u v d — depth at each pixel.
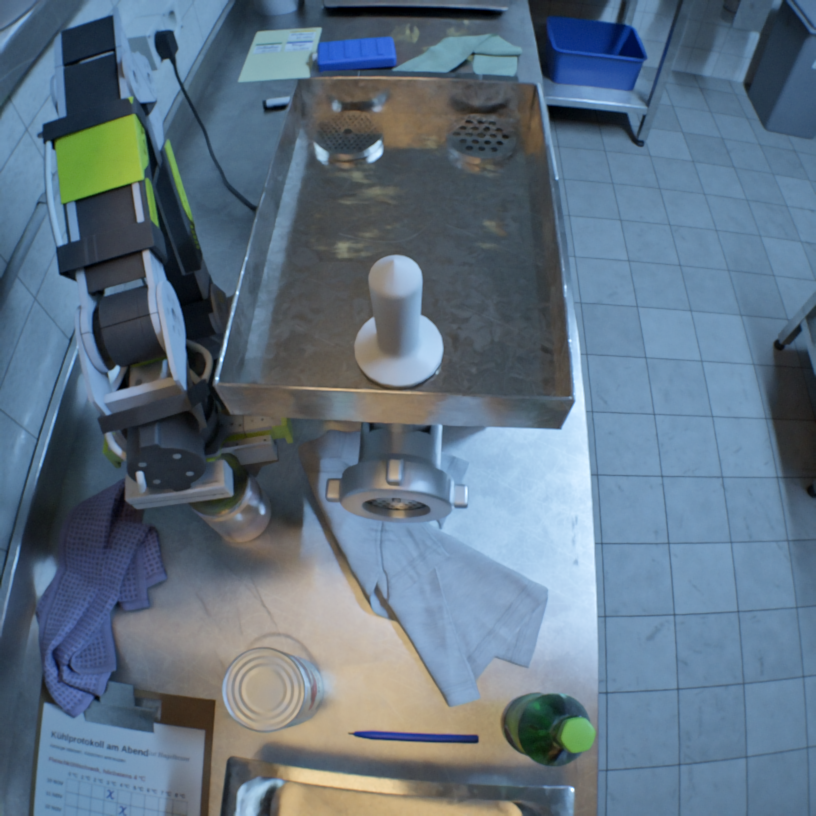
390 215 0.512
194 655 0.624
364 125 0.558
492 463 0.730
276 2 1.217
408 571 0.662
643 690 1.383
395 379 0.428
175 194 0.539
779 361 1.833
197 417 0.448
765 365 1.826
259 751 0.576
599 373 1.817
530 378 0.437
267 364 0.445
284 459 0.736
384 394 0.386
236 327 0.424
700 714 1.343
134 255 0.412
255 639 0.634
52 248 0.703
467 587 0.657
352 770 0.568
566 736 0.386
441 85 0.546
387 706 0.600
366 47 1.110
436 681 0.604
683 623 1.459
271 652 0.525
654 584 1.512
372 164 0.544
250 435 0.557
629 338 1.876
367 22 1.215
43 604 0.626
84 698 0.581
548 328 0.457
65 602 0.627
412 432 0.511
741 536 1.563
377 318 0.393
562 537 0.686
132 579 0.648
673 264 2.023
